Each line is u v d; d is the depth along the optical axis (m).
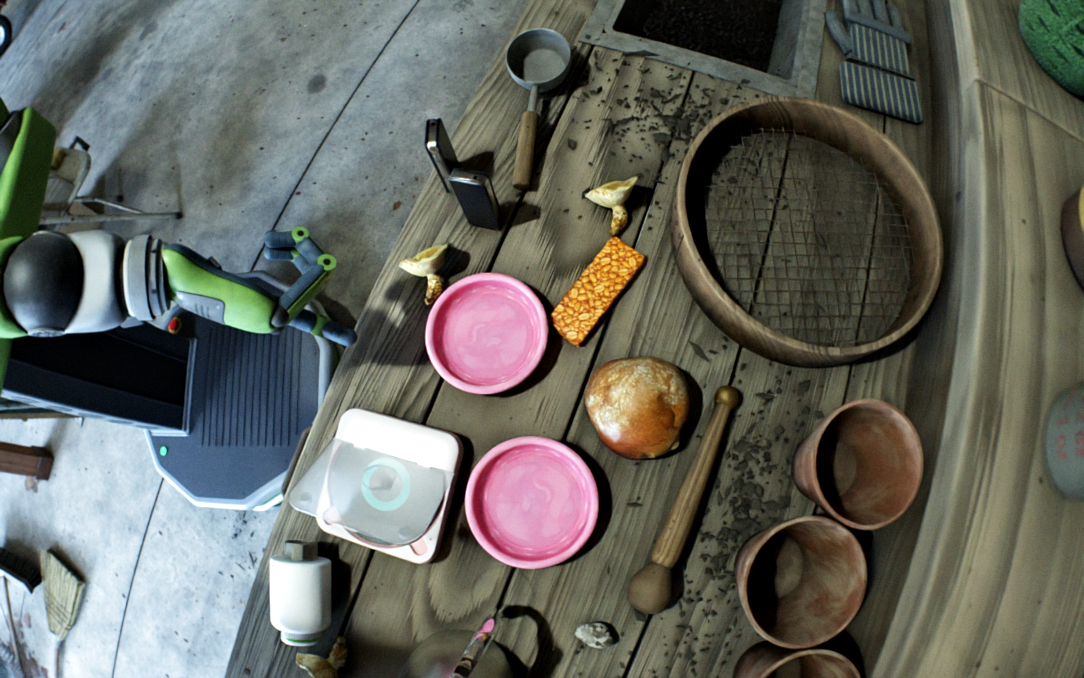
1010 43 0.225
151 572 1.310
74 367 0.818
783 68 0.662
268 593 0.487
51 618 1.221
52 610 1.233
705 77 0.630
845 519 0.379
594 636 0.441
